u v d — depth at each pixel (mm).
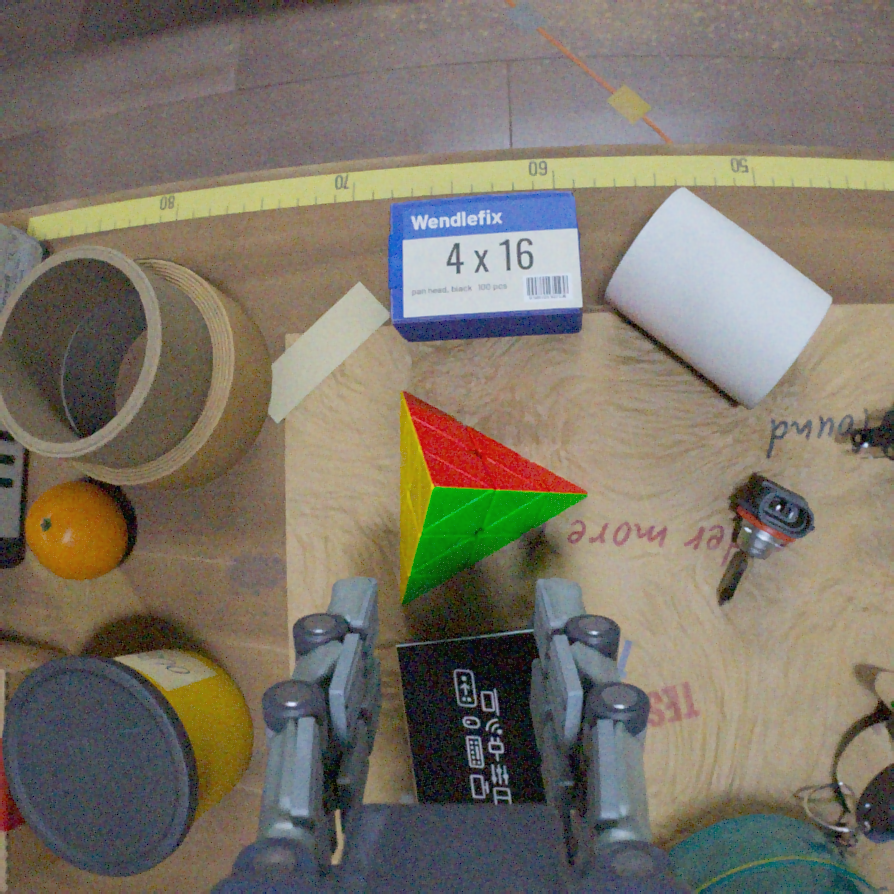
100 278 323
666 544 340
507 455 346
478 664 328
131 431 291
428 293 332
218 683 347
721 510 338
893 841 282
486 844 101
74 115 1440
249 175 395
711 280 292
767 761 321
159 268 344
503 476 317
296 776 148
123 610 378
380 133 1319
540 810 107
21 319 308
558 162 369
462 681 328
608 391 352
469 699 326
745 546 318
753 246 297
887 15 1199
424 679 330
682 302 299
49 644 383
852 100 1194
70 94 1450
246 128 1364
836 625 323
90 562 343
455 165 377
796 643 326
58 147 1436
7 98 1483
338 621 209
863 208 343
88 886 364
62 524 335
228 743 327
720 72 1237
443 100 1308
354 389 371
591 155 367
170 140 1389
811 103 1205
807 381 338
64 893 366
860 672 319
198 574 374
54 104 1454
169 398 301
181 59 1411
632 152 364
